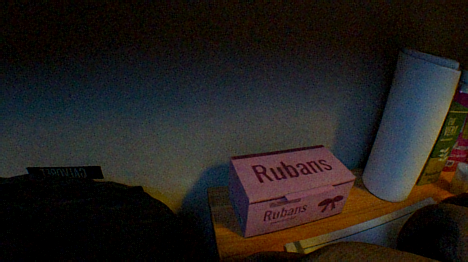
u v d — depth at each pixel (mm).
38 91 257
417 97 261
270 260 218
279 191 259
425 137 272
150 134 318
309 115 354
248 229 269
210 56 287
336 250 146
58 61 248
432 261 124
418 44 336
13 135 272
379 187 334
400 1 295
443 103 248
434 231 183
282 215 274
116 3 236
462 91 333
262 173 288
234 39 283
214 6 261
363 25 304
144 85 286
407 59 266
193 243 440
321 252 146
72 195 219
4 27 210
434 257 154
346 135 389
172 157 341
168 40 268
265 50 296
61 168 272
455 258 125
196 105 312
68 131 290
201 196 385
